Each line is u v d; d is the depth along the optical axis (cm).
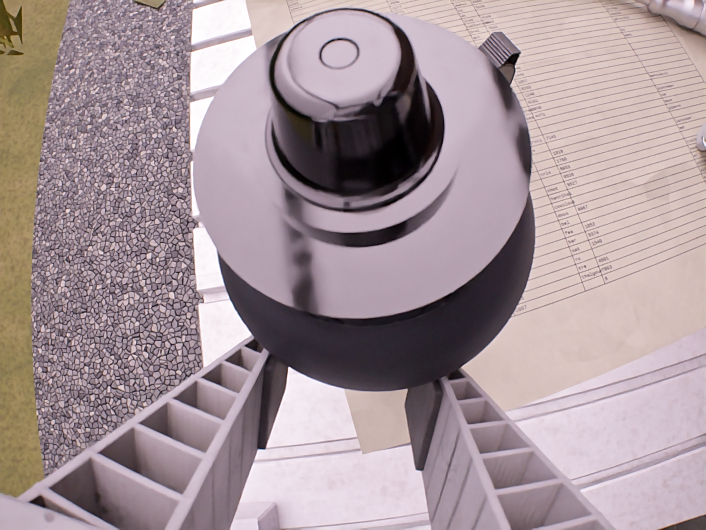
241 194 6.5
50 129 131.1
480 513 5.8
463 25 32.8
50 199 123.9
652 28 31.3
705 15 28.6
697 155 28.3
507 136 6.3
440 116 5.9
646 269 26.8
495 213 6.0
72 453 103.8
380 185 5.6
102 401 106.6
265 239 6.3
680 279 26.3
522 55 31.6
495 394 26.1
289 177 5.9
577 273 27.3
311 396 27.2
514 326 26.9
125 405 105.8
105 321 111.9
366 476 25.7
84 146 127.1
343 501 25.4
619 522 23.0
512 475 7.1
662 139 28.8
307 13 34.6
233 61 34.1
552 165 29.2
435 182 5.8
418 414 10.6
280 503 25.7
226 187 6.5
